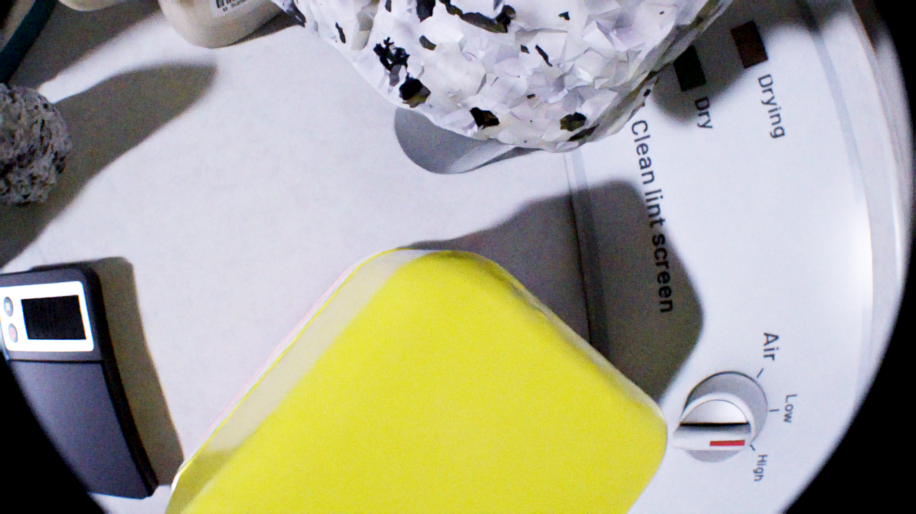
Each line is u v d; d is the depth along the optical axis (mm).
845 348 105
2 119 95
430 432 74
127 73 175
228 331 170
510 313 84
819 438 103
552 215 232
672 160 186
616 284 209
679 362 176
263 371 115
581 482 80
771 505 111
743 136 156
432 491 70
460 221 215
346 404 71
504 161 230
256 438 68
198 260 172
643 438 87
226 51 196
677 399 173
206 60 191
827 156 121
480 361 80
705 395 146
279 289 182
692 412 148
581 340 91
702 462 138
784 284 137
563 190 237
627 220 206
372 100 214
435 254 89
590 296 222
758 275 148
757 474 125
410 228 207
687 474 158
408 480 70
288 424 68
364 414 71
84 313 132
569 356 86
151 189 171
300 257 188
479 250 215
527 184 231
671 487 163
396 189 209
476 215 218
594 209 222
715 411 139
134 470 119
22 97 110
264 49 202
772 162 144
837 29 110
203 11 158
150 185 171
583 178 228
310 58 209
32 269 136
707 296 168
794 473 107
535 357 84
